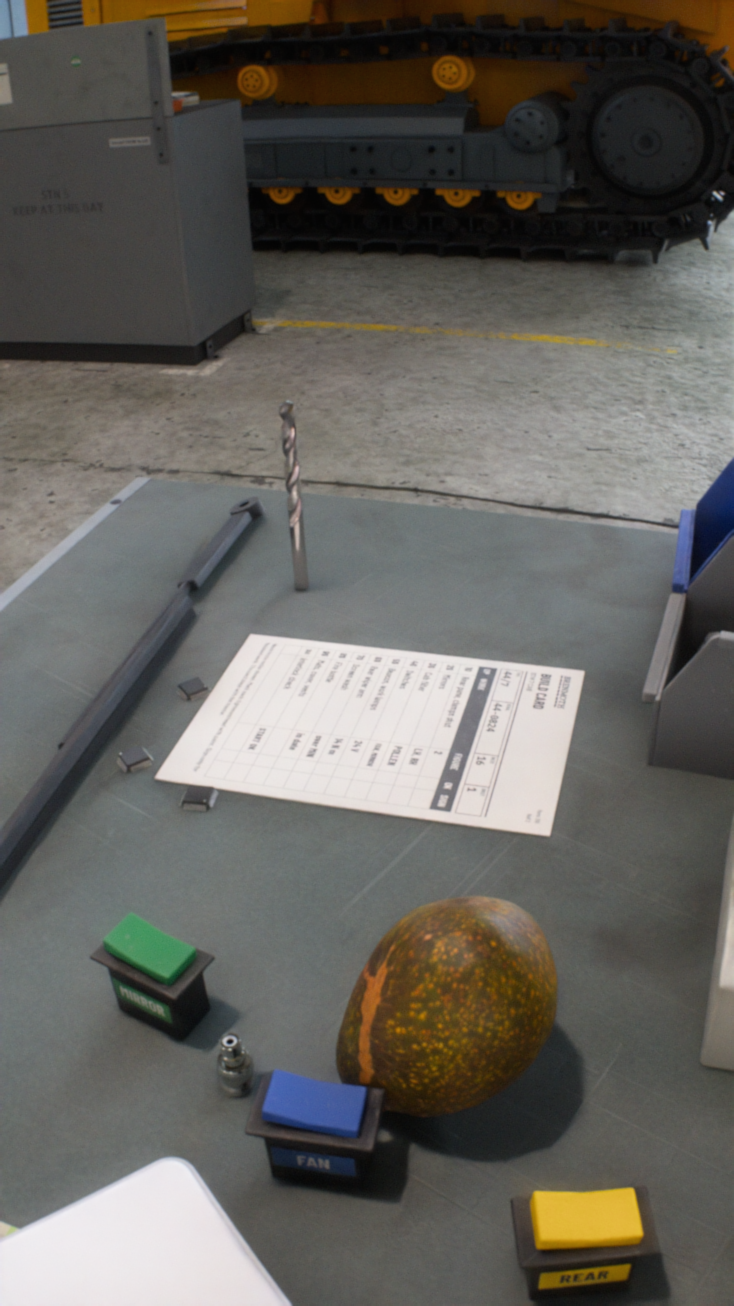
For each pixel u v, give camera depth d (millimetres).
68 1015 463
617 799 569
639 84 4593
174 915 513
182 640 715
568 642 695
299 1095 380
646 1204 342
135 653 671
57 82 3512
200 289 3888
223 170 3891
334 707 645
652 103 4564
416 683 662
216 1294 313
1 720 649
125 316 3940
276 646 702
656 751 584
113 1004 468
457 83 4870
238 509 842
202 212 3800
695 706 561
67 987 476
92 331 4015
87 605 759
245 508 837
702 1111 409
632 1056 435
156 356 4003
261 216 5530
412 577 772
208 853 548
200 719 640
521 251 5105
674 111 4554
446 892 519
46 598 770
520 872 528
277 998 469
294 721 635
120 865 542
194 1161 402
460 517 847
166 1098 427
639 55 4673
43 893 527
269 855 545
